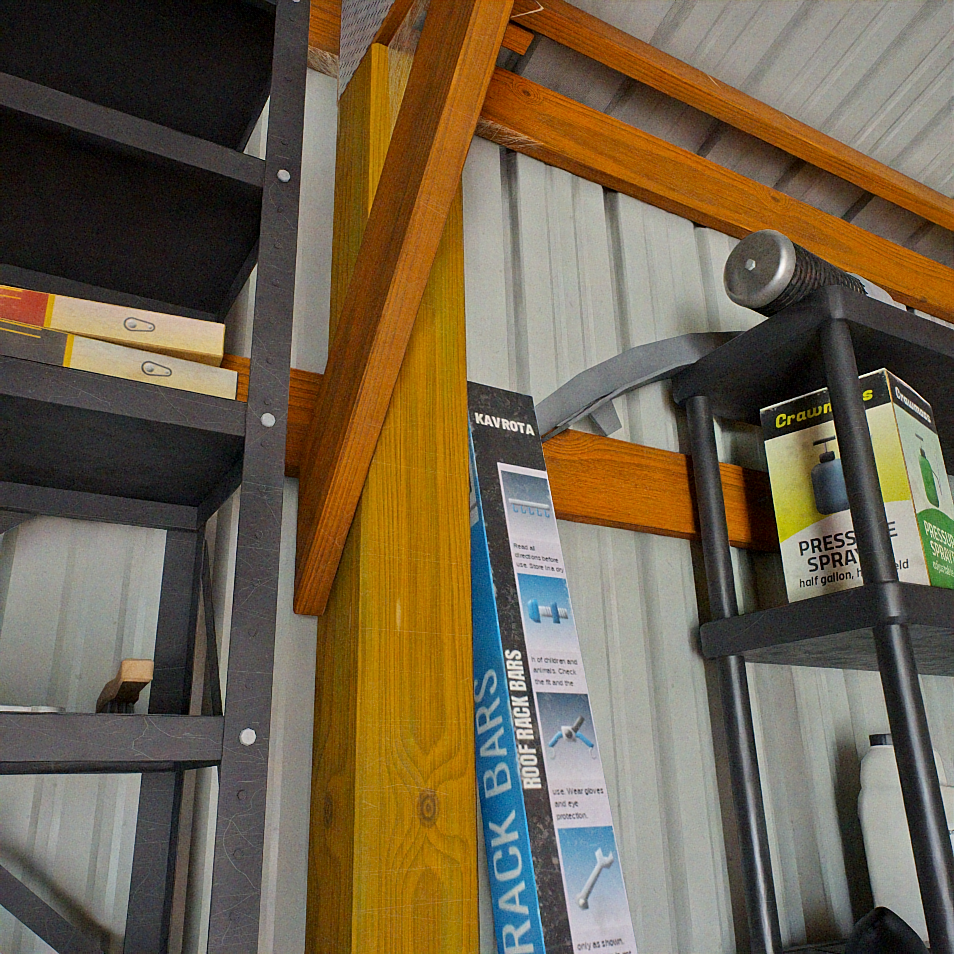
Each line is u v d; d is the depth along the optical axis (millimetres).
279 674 1034
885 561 1088
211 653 820
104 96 999
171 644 895
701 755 1319
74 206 843
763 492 1526
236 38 927
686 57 1607
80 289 962
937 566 1190
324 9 1356
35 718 560
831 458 1288
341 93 1287
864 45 1654
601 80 1613
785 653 1271
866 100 1754
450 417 1056
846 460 1149
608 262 1567
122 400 654
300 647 1054
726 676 1273
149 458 813
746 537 1467
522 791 895
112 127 721
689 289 1662
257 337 725
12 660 896
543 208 1525
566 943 837
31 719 558
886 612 1052
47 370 633
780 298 1247
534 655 989
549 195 1548
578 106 1605
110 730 579
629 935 875
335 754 918
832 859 1387
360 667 901
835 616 1110
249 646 641
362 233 1107
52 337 648
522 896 863
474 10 807
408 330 907
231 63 958
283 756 1004
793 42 1623
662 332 1586
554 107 1568
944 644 1225
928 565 1163
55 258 922
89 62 952
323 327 1216
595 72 1600
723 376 1361
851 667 1444
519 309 1433
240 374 1086
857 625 1083
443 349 1084
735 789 1225
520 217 1491
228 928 575
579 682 1002
